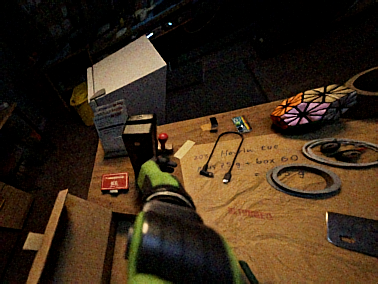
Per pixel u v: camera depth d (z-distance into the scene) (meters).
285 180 0.315
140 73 0.749
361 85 0.345
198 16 1.667
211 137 0.421
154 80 0.749
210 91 1.563
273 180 0.316
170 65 2.057
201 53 1.913
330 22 1.324
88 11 1.714
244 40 1.727
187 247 0.098
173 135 0.476
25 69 2.017
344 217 0.267
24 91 2.318
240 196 0.327
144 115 0.310
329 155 0.313
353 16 1.373
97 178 0.514
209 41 1.822
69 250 0.264
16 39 2.091
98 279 0.289
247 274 0.242
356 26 1.322
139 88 0.776
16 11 1.854
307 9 1.243
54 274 0.239
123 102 0.437
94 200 0.473
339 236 0.259
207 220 0.328
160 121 0.979
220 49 1.816
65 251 0.259
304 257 0.260
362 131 0.317
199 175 0.382
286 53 1.436
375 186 0.277
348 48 1.258
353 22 1.347
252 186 0.328
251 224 0.299
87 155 1.845
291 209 0.291
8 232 1.440
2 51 2.097
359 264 0.245
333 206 0.278
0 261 1.367
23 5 1.722
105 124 0.455
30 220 1.681
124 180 0.447
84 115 1.954
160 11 1.264
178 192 0.162
